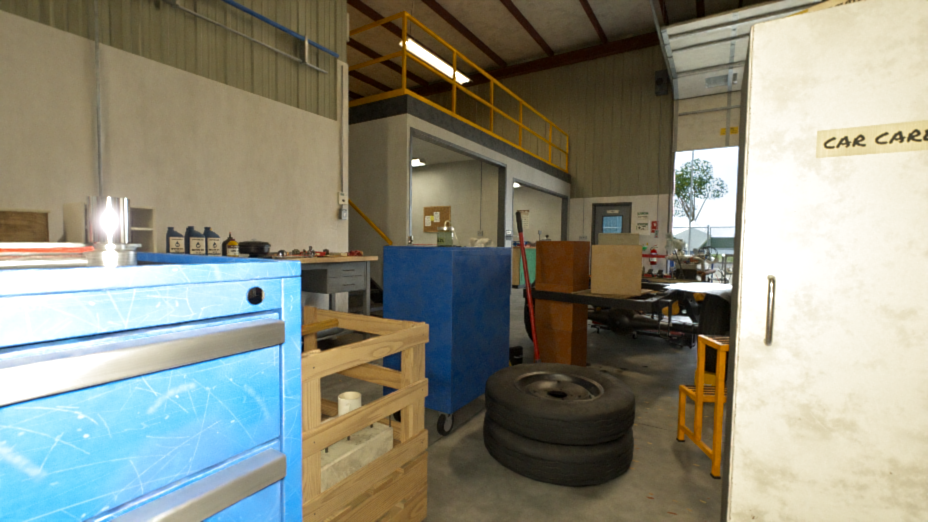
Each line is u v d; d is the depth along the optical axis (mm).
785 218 934
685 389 2065
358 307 5184
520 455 1749
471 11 9447
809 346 919
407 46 8530
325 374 1092
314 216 4144
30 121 2409
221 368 350
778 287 945
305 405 1061
